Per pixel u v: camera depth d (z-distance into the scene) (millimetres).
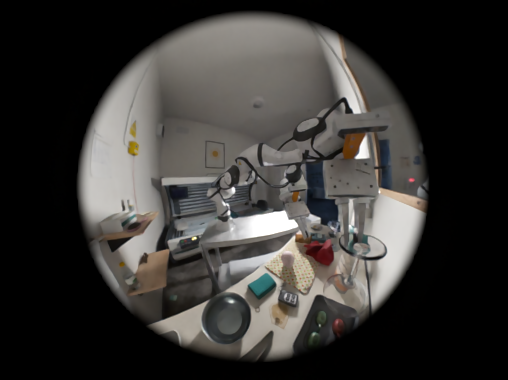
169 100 1009
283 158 392
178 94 962
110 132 222
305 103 1376
